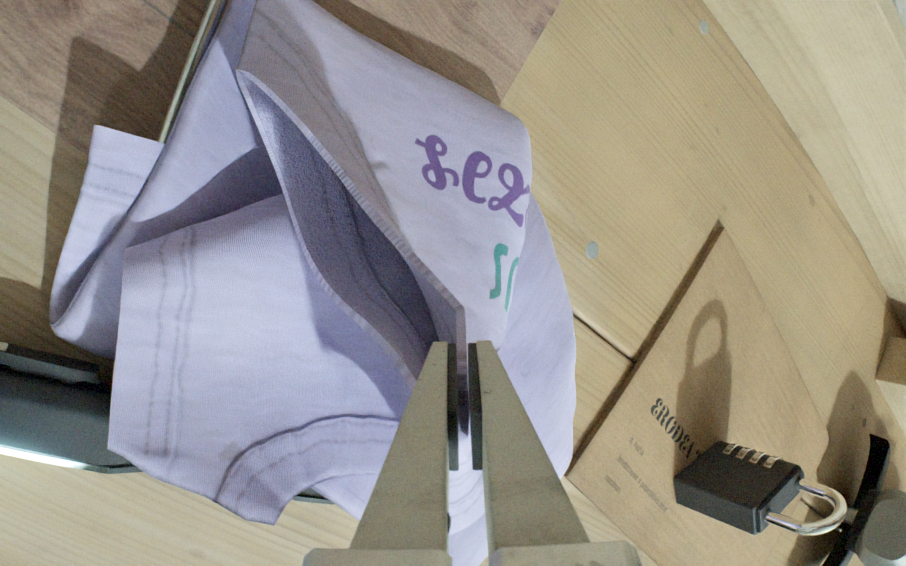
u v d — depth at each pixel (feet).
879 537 1.351
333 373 0.719
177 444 0.595
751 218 1.249
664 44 1.079
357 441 0.730
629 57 1.036
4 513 0.620
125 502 0.694
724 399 1.228
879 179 1.268
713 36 1.150
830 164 1.330
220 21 0.702
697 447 1.197
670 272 1.127
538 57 0.940
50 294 0.638
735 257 1.204
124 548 0.695
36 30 0.597
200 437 0.608
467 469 0.512
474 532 0.845
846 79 1.081
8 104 0.595
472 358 0.477
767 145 1.264
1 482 0.618
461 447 0.487
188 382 0.610
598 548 0.255
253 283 0.637
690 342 1.151
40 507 0.642
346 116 0.647
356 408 0.738
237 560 0.770
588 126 1.000
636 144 1.058
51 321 0.615
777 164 1.289
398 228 0.617
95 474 0.675
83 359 0.662
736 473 1.110
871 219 1.410
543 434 0.863
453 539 0.832
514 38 0.911
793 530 0.961
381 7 0.802
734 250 1.200
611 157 1.030
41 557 0.643
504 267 0.765
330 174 0.679
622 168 1.045
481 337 0.708
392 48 0.816
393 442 0.363
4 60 0.584
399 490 0.318
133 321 0.575
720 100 1.170
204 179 0.649
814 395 1.466
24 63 0.595
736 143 1.205
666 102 1.090
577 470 1.032
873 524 1.375
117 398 0.575
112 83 0.648
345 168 0.594
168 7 0.669
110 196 0.588
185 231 0.619
